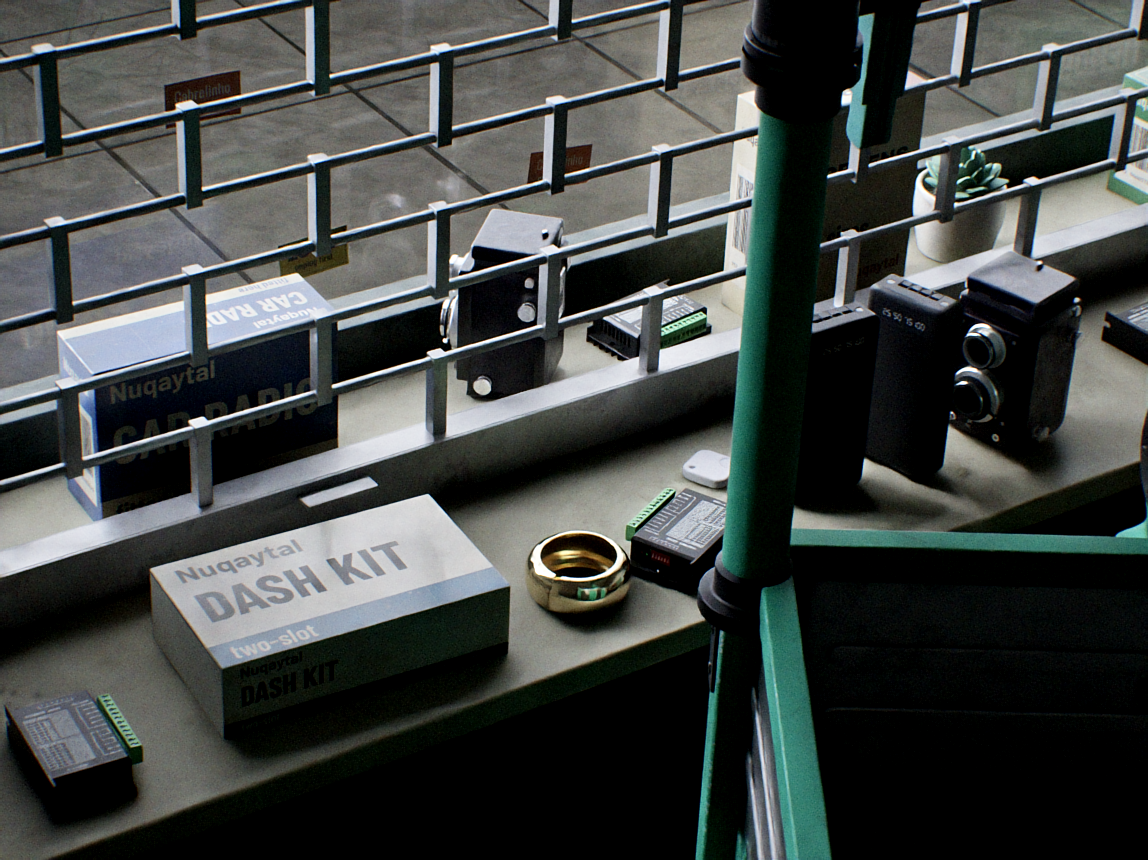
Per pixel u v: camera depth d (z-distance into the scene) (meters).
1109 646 1.336
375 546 1.928
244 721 1.832
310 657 1.834
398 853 1.994
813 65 1.120
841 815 1.370
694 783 2.150
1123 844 1.359
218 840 1.995
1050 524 2.397
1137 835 1.369
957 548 1.302
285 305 2.055
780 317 1.194
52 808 1.755
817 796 1.140
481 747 2.099
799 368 1.213
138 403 1.993
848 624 1.328
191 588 1.876
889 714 1.354
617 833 2.125
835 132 2.268
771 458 1.233
